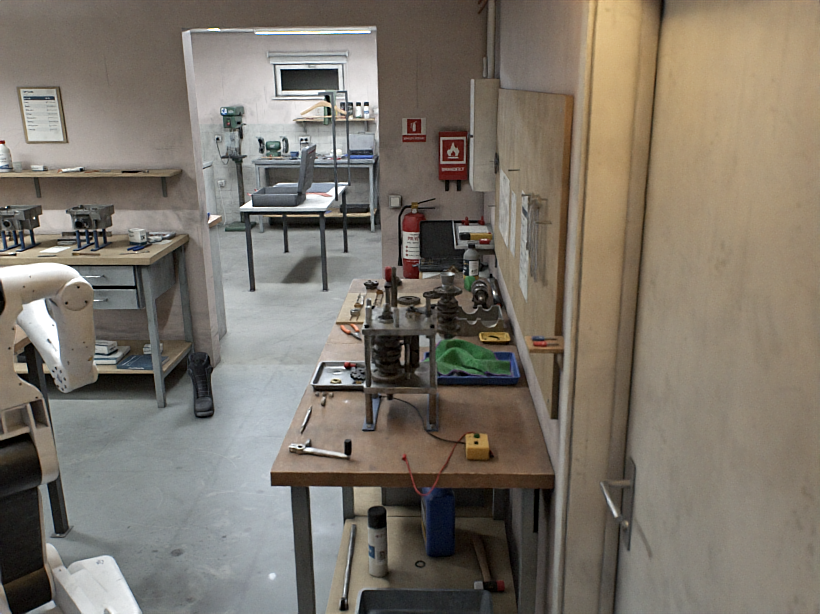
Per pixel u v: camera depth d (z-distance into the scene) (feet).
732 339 3.151
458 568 8.228
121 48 14.040
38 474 6.208
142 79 14.188
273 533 10.030
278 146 29.983
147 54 14.054
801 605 2.573
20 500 6.332
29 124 14.481
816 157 2.460
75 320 6.463
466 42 13.786
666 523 4.071
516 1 8.517
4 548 6.414
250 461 11.944
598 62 4.267
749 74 2.986
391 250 14.973
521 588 6.113
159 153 14.580
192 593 8.883
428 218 14.758
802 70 2.557
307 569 6.135
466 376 7.336
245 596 8.815
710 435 3.408
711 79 3.397
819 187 2.440
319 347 17.053
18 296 6.060
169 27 13.901
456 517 9.184
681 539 3.823
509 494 9.390
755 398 2.926
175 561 9.479
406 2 13.625
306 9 13.722
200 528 10.169
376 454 6.022
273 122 30.888
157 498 10.921
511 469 5.765
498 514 9.095
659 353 4.184
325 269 21.526
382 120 14.244
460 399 7.044
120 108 14.359
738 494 3.097
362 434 6.367
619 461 4.946
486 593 7.495
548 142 5.647
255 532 10.058
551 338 5.235
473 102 10.939
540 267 6.088
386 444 6.186
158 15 13.847
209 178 30.717
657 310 4.221
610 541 5.123
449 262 13.500
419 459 5.934
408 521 9.113
